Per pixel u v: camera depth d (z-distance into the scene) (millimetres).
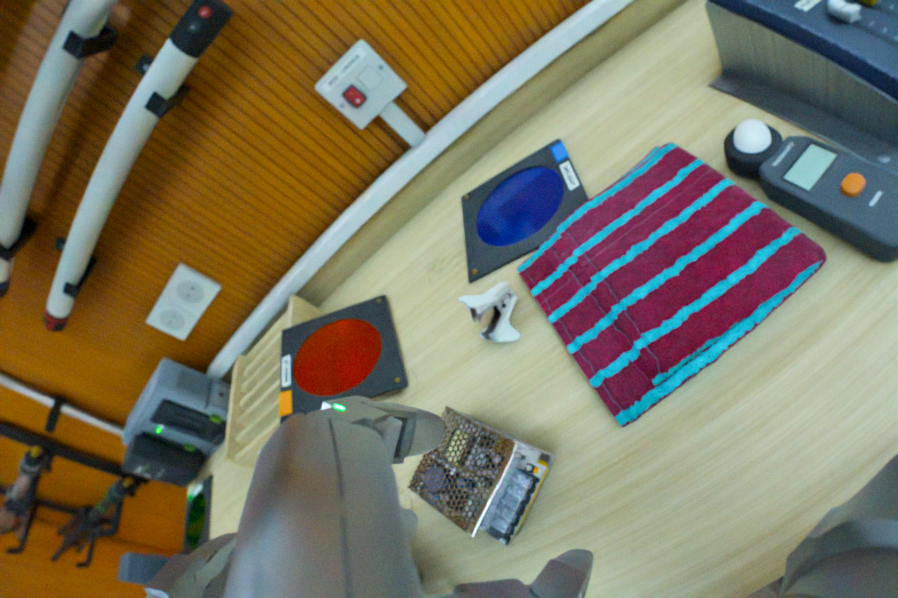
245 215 543
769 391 209
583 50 474
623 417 261
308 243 611
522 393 335
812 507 160
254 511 67
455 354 408
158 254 532
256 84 423
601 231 340
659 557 205
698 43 387
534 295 367
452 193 563
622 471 250
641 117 394
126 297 559
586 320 319
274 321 660
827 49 200
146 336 627
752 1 236
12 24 244
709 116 333
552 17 458
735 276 243
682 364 243
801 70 238
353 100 438
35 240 427
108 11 254
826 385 184
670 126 361
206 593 151
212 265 580
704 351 244
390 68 430
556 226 396
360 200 552
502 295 376
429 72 479
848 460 157
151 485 993
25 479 614
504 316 377
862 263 193
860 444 156
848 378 176
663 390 252
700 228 277
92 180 355
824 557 60
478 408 357
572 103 488
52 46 240
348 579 57
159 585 158
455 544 300
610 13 425
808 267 207
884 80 169
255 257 597
